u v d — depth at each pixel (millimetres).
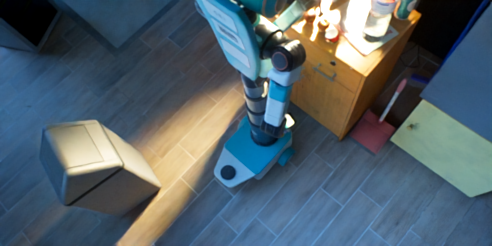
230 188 2384
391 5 1344
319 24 1605
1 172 2638
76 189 1756
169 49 2871
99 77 2852
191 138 2555
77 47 2995
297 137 2461
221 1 993
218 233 2284
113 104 2741
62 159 1671
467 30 1974
